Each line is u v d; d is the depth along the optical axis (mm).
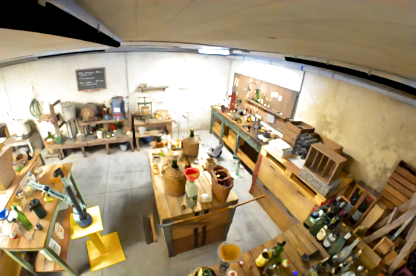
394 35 202
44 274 1129
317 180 1632
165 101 4278
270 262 1066
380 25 194
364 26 232
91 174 2850
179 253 1827
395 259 754
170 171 1522
